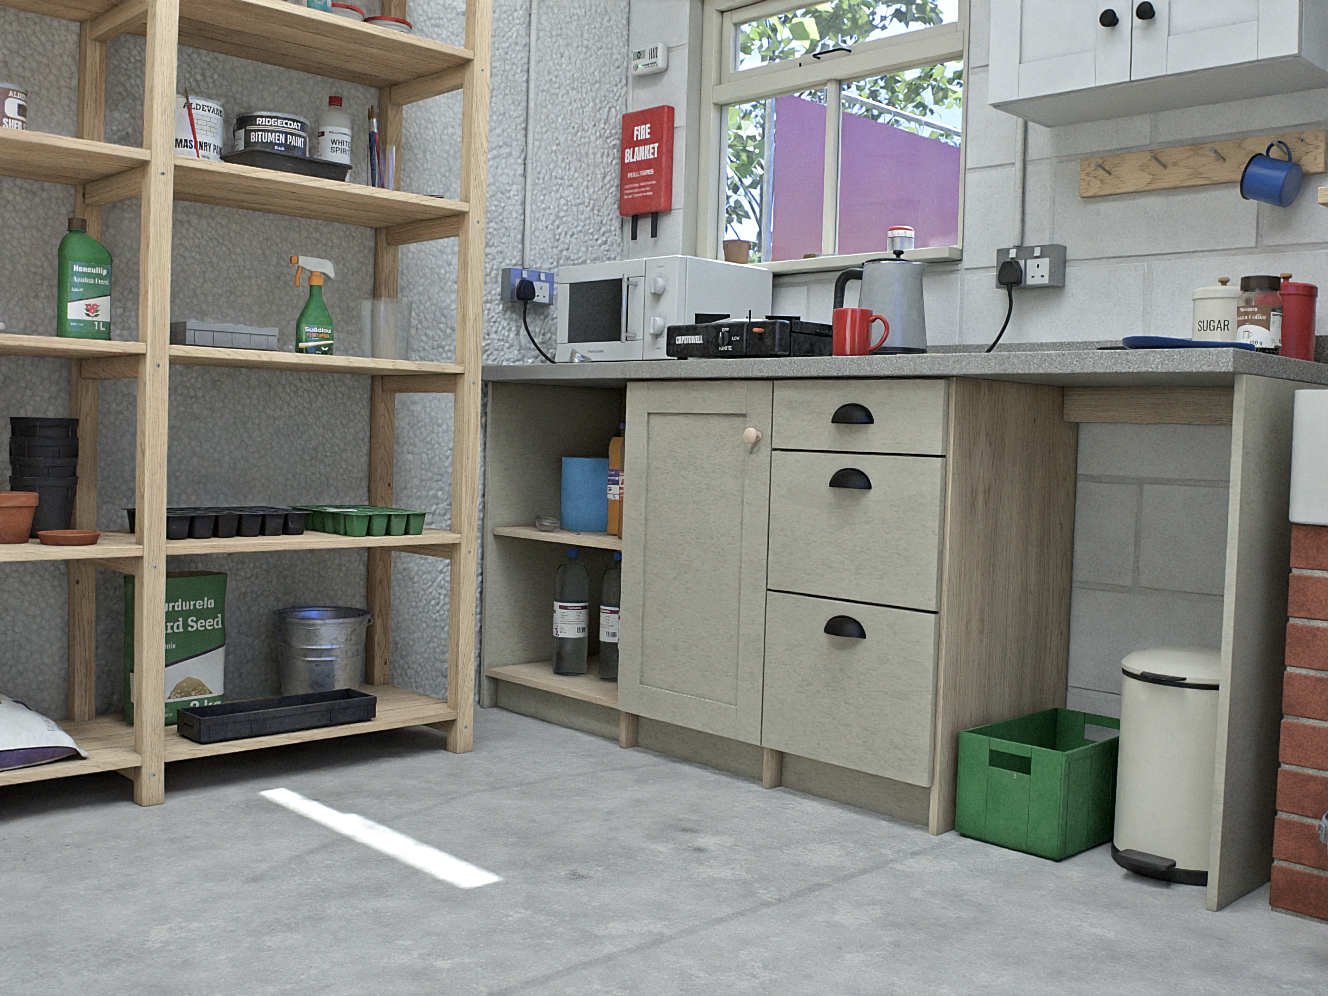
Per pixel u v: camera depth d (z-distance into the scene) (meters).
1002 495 2.576
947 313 3.010
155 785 2.504
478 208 2.961
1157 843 2.249
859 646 2.580
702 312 3.164
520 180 3.539
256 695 3.080
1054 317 2.817
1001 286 2.860
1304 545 2.061
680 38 3.622
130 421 2.841
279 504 3.100
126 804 2.503
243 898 2.032
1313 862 2.050
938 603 2.460
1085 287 2.764
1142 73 2.412
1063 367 2.229
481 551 3.514
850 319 2.594
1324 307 2.414
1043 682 2.724
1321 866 2.041
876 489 2.549
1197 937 1.981
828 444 2.633
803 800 2.702
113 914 1.940
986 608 2.557
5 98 2.433
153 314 2.458
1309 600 2.056
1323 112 2.409
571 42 3.637
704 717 2.884
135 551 2.461
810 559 2.668
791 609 2.704
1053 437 2.701
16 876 2.080
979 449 2.511
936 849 2.396
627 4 3.769
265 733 2.683
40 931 1.860
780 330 2.774
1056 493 2.721
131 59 2.796
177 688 2.750
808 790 2.752
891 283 2.744
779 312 3.372
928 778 2.469
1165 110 2.625
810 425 2.665
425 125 3.322
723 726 2.843
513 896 2.089
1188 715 2.218
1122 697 2.347
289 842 2.317
